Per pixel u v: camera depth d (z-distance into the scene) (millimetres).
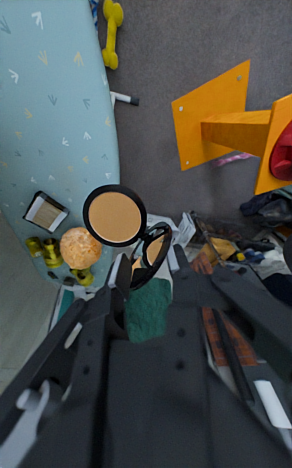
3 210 383
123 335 74
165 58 694
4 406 52
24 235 452
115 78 744
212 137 760
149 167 1061
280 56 682
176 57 691
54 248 439
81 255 377
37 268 596
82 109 232
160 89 770
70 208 374
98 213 141
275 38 646
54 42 186
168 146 961
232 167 1049
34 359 64
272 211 1055
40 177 315
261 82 744
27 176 314
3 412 51
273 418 427
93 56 193
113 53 660
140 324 818
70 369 71
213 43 660
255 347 53
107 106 230
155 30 638
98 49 192
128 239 153
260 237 1430
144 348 51
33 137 262
